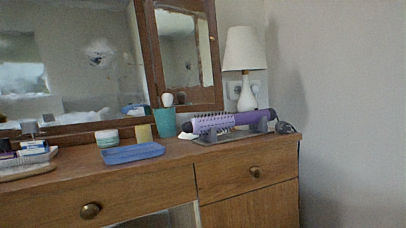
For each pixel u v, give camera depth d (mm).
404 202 791
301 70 1077
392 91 760
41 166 560
